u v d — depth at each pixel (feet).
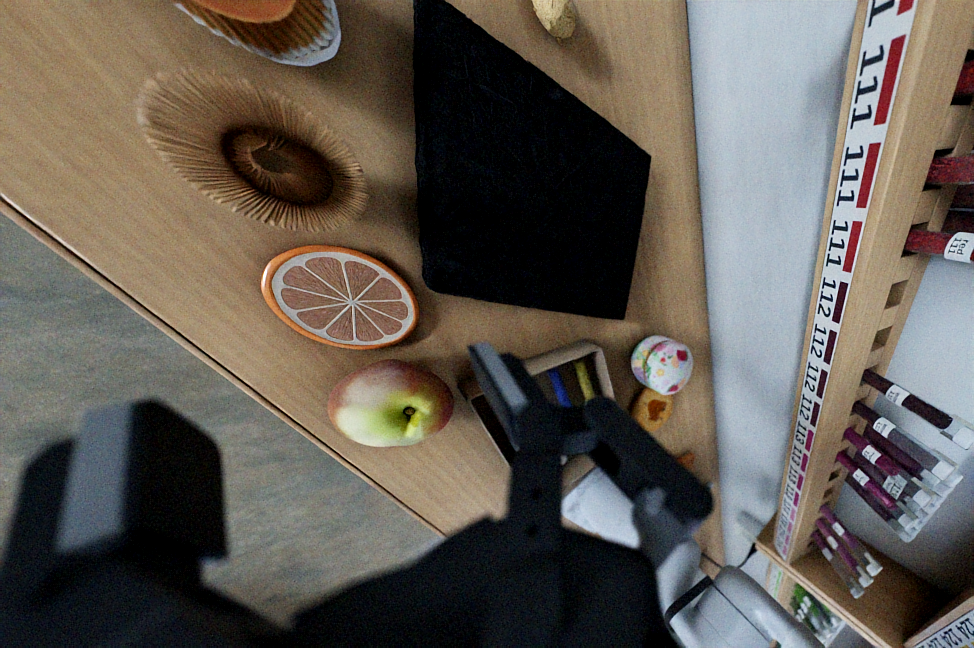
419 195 0.745
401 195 0.750
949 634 1.139
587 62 0.927
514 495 0.231
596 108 0.990
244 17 0.459
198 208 0.569
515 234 0.883
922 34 0.463
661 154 1.219
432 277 0.783
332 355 0.764
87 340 1.855
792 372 1.608
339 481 2.967
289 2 0.473
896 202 0.616
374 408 0.707
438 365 0.934
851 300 0.741
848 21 0.831
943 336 1.006
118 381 1.973
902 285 0.805
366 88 0.656
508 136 0.792
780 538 1.699
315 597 3.171
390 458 0.932
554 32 0.804
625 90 1.034
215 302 0.618
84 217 0.502
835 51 0.879
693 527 0.300
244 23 0.464
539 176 0.874
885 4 0.490
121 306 1.892
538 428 0.295
